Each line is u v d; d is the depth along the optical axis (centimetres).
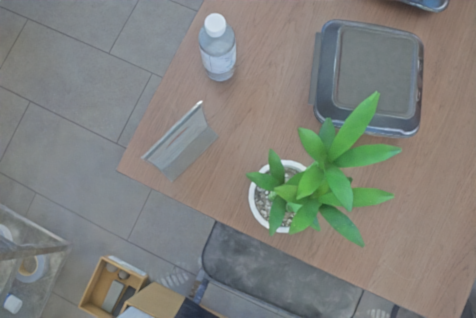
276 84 88.9
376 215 85.2
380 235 84.7
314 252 84.4
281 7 91.1
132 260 159.2
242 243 114.8
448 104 88.0
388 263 83.9
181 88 89.0
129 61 169.2
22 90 168.3
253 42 90.1
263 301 113.7
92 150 164.7
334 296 112.7
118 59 169.4
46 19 172.2
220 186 86.3
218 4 91.3
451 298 82.8
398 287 83.3
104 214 161.5
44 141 165.4
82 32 171.1
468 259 83.8
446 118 87.7
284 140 87.3
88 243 160.1
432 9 86.1
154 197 162.1
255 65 89.4
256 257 114.3
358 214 85.3
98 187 162.8
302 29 90.4
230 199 85.9
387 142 87.1
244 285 113.5
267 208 77.0
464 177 86.0
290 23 90.6
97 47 170.2
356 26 81.8
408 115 79.5
